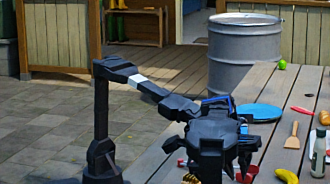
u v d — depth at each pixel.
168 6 7.705
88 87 5.714
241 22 4.416
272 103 2.633
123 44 7.890
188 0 10.323
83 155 3.952
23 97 5.380
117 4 7.974
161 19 7.477
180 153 2.826
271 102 2.649
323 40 4.858
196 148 0.982
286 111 2.514
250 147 1.331
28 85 5.817
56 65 5.838
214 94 4.504
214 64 4.439
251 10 5.000
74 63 5.758
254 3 4.973
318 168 1.801
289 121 2.379
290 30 4.933
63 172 3.667
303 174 1.850
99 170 1.674
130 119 4.716
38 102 5.217
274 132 2.253
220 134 1.010
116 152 4.006
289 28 4.931
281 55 4.535
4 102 5.229
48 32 5.759
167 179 1.835
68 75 6.204
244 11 5.024
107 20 7.996
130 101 5.217
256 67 3.339
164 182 1.813
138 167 2.661
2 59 6.191
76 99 5.298
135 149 4.060
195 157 1.024
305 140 2.159
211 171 1.013
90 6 5.477
